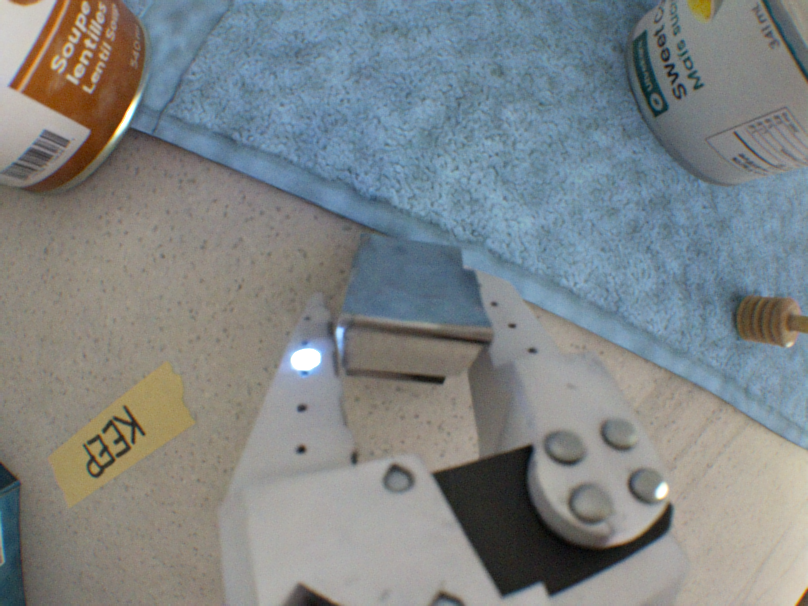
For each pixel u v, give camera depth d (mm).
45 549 131
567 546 52
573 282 140
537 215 138
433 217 135
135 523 135
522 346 91
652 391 150
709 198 144
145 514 135
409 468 59
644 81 129
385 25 130
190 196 131
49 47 67
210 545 138
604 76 137
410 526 51
